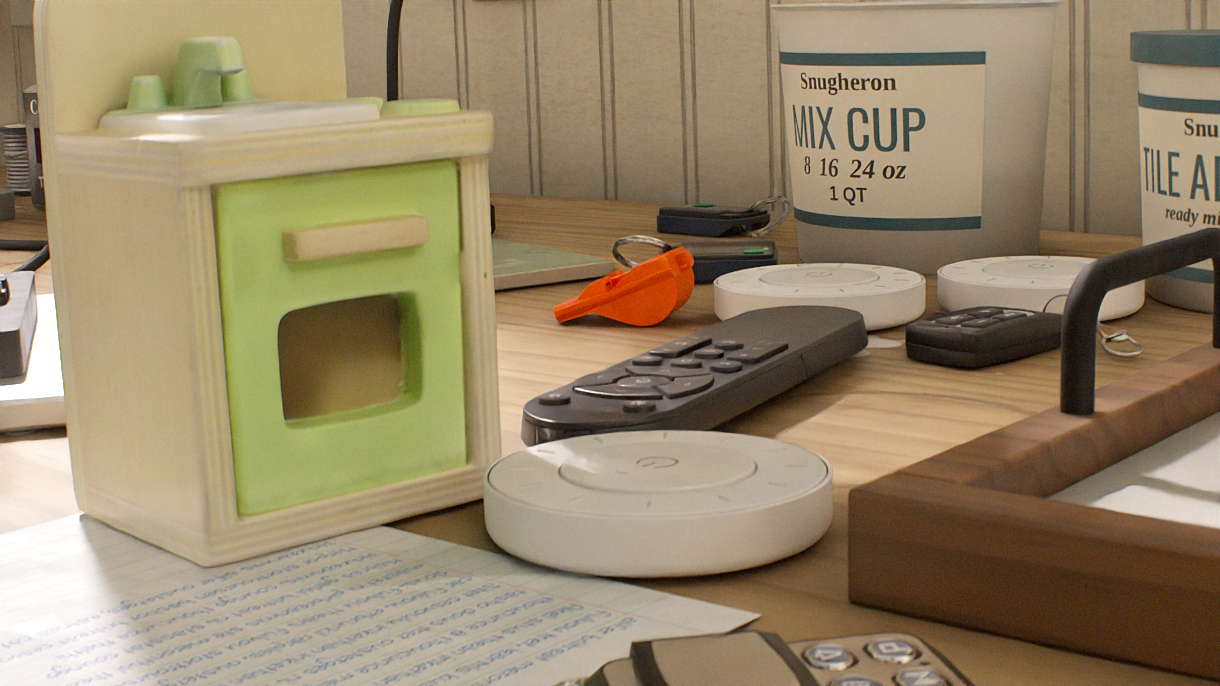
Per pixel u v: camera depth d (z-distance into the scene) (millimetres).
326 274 398
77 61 411
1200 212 643
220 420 383
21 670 328
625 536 366
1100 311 633
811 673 284
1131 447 412
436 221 416
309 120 388
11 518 434
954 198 746
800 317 587
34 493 457
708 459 404
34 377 552
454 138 408
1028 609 326
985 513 330
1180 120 643
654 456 408
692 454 409
